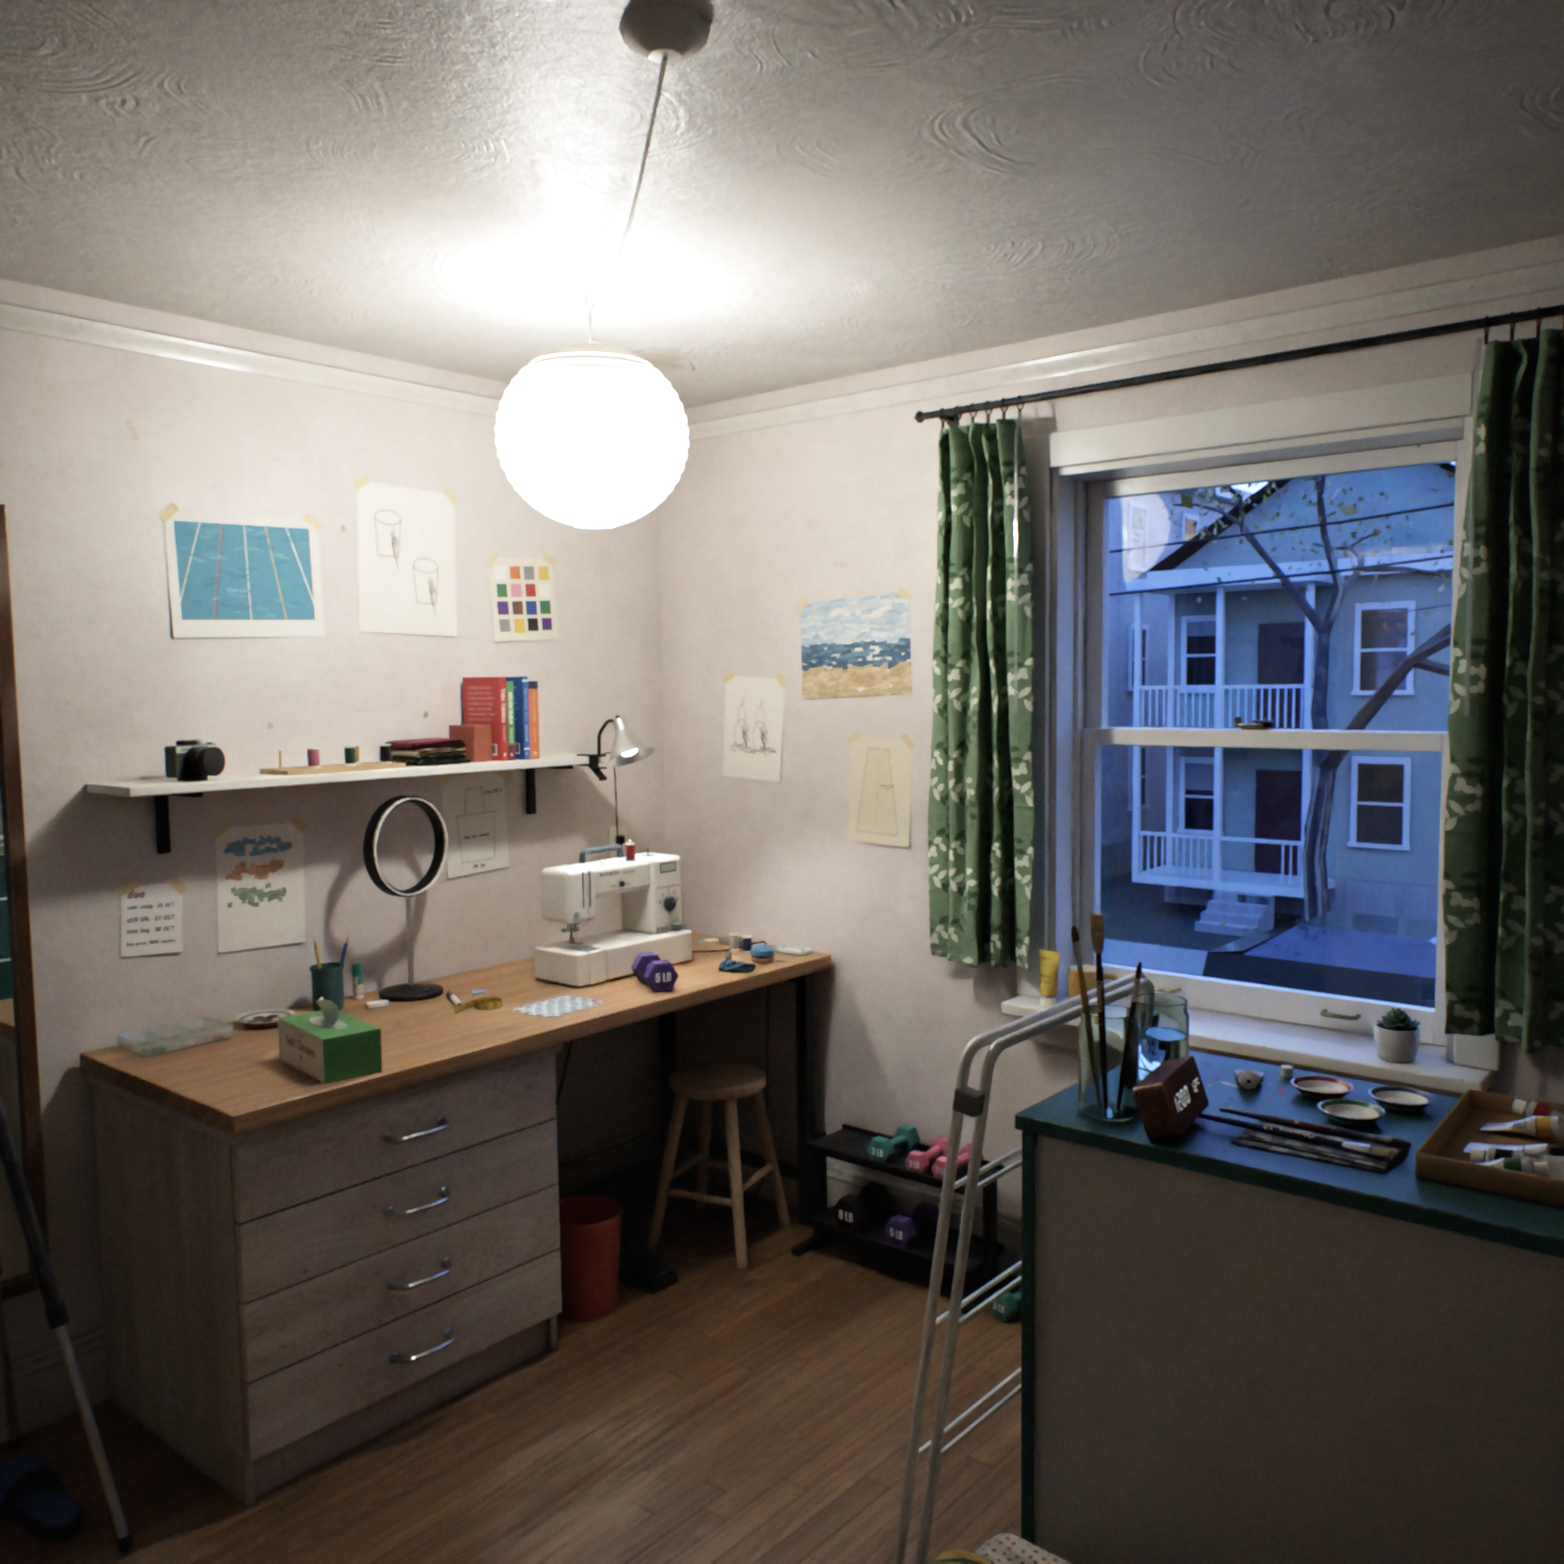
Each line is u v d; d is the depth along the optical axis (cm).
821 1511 237.1
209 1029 287.1
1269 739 290.9
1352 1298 152.9
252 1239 237.1
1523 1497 142.6
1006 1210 331.0
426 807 318.8
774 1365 288.0
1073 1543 179.1
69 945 269.2
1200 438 283.6
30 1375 265.5
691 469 382.7
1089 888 321.4
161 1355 259.3
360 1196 253.8
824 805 359.5
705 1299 319.3
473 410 338.6
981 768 314.2
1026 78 175.2
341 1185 250.5
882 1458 253.0
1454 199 221.7
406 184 209.4
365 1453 256.8
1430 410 254.3
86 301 266.6
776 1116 378.7
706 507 379.9
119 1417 270.6
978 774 313.9
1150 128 191.6
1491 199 221.9
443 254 243.5
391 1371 260.8
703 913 391.9
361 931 321.0
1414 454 271.5
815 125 189.1
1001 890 315.7
